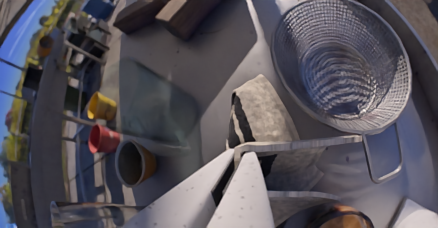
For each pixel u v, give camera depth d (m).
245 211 0.058
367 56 0.199
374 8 0.178
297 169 0.193
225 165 0.093
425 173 0.121
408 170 0.141
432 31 0.530
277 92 0.252
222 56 0.302
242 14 0.306
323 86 0.225
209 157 0.273
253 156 0.095
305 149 0.154
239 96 0.237
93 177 1.779
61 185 1.026
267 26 0.279
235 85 0.280
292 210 0.181
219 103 0.285
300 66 0.241
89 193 1.786
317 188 0.203
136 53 0.414
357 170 0.183
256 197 0.064
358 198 0.173
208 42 0.321
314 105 0.221
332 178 0.197
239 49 0.291
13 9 0.876
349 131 0.141
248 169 0.084
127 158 0.300
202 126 0.288
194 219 0.061
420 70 0.133
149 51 0.391
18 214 0.478
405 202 0.126
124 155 0.295
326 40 0.233
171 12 0.286
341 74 0.215
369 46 0.198
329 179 0.198
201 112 0.294
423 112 0.139
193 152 0.286
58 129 1.199
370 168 0.124
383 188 0.158
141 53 0.404
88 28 1.861
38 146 0.921
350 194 0.180
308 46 0.239
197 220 0.063
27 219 0.548
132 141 0.266
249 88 0.250
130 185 0.259
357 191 0.177
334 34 0.228
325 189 0.198
